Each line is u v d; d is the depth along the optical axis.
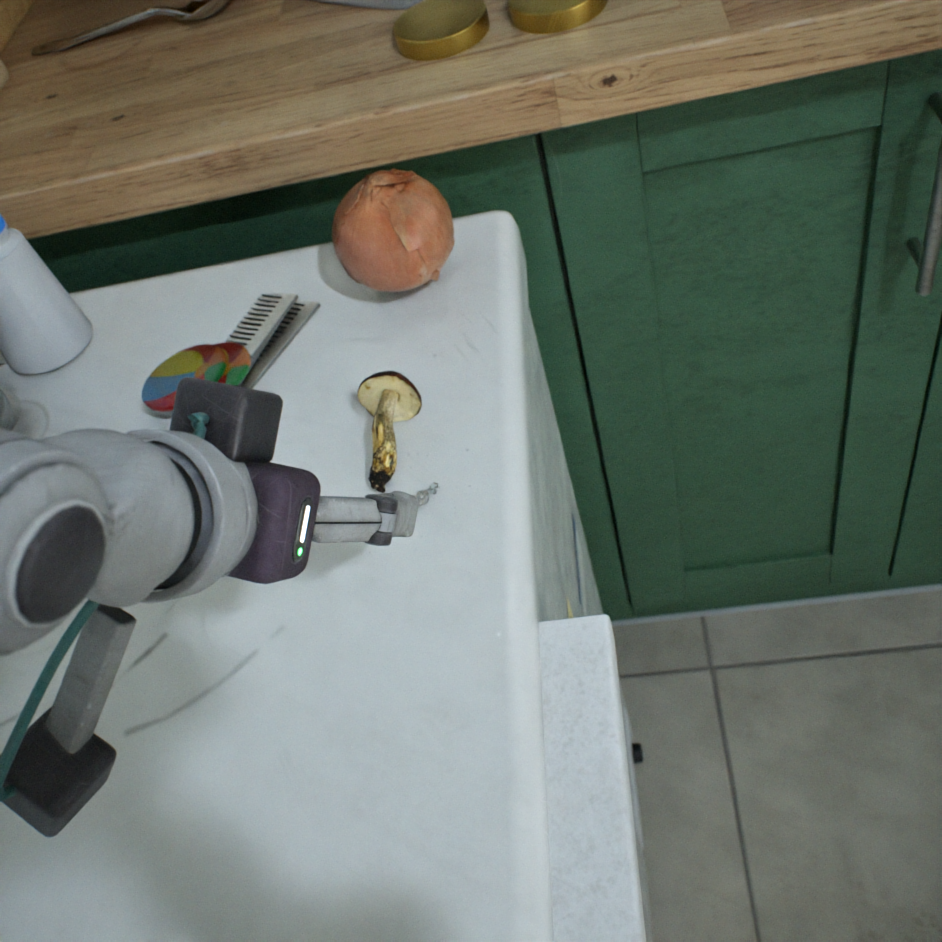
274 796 0.412
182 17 0.802
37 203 0.694
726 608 1.340
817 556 1.124
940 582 1.286
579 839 0.389
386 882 0.378
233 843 0.403
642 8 0.643
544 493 0.604
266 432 0.279
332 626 0.460
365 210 0.554
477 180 0.723
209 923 0.384
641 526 1.076
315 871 0.387
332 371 0.577
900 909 1.072
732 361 0.883
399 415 0.532
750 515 1.072
